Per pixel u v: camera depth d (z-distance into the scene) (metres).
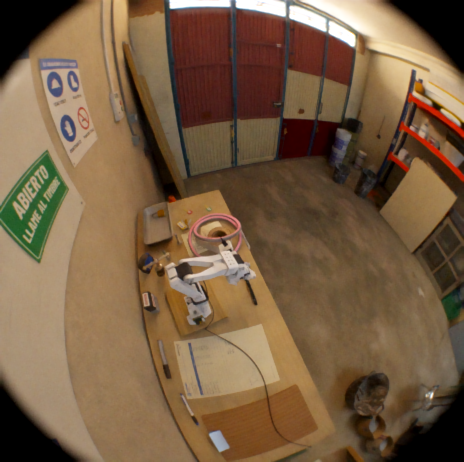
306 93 1.936
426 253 1.544
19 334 0.061
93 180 0.423
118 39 0.447
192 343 0.474
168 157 1.609
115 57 0.479
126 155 0.821
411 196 1.502
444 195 0.992
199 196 0.902
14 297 0.078
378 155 2.397
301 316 1.298
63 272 0.213
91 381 0.153
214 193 0.914
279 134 2.431
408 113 1.227
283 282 1.505
